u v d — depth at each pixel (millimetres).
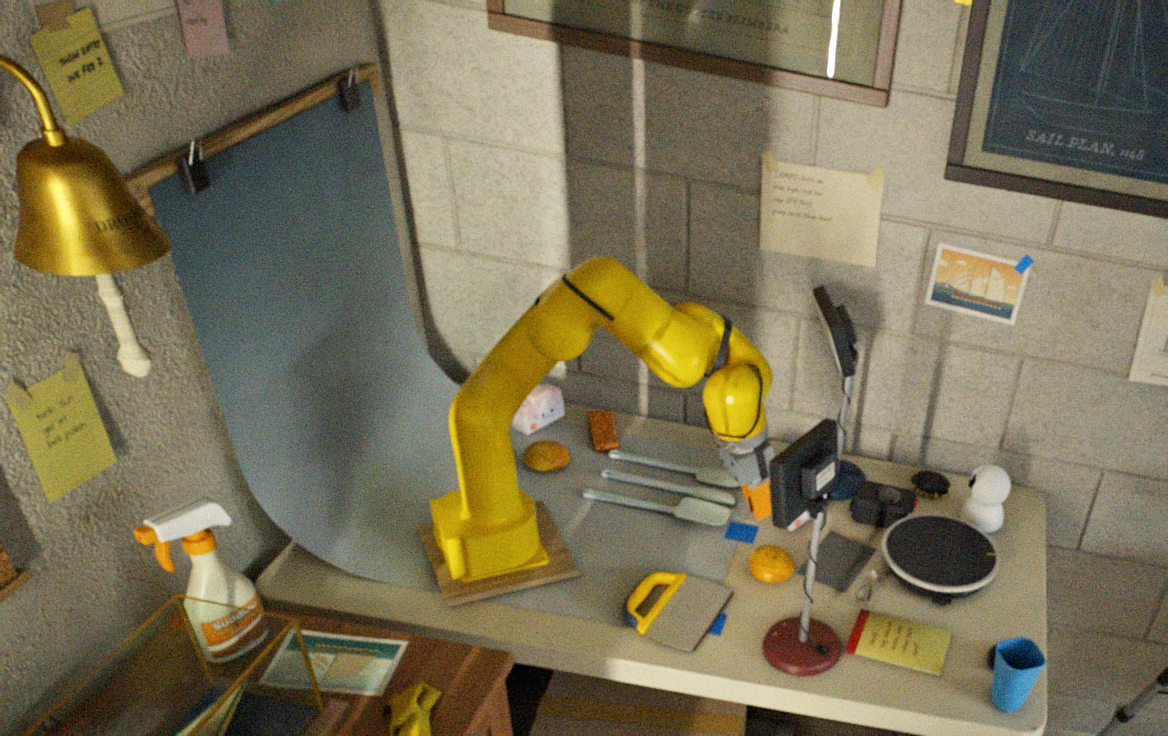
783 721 2429
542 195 1741
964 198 1674
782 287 1802
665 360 1346
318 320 1542
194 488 1381
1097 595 2165
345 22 1524
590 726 2030
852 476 1899
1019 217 1685
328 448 1598
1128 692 2332
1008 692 1489
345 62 1541
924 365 1869
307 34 1443
